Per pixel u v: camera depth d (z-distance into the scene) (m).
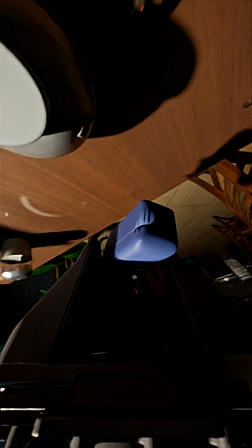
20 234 0.234
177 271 0.075
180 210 1.686
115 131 0.145
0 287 0.740
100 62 0.103
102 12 0.087
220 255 6.255
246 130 0.193
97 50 0.098
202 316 0.058
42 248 0.290
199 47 0.112
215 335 0.052
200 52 0.114
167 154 0.187
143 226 0.071
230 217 2.424
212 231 2.806
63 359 0.060
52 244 0.288
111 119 0.135
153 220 0.074
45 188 0.176
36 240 0.261
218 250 4.958
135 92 0.123
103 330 0.107
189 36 0.105
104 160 0.168
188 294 0.065
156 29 0.098
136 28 0.095
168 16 0.095
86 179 0.183
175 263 0.079
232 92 0.147
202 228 2.474
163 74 0.119
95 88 0.114
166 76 0.121
